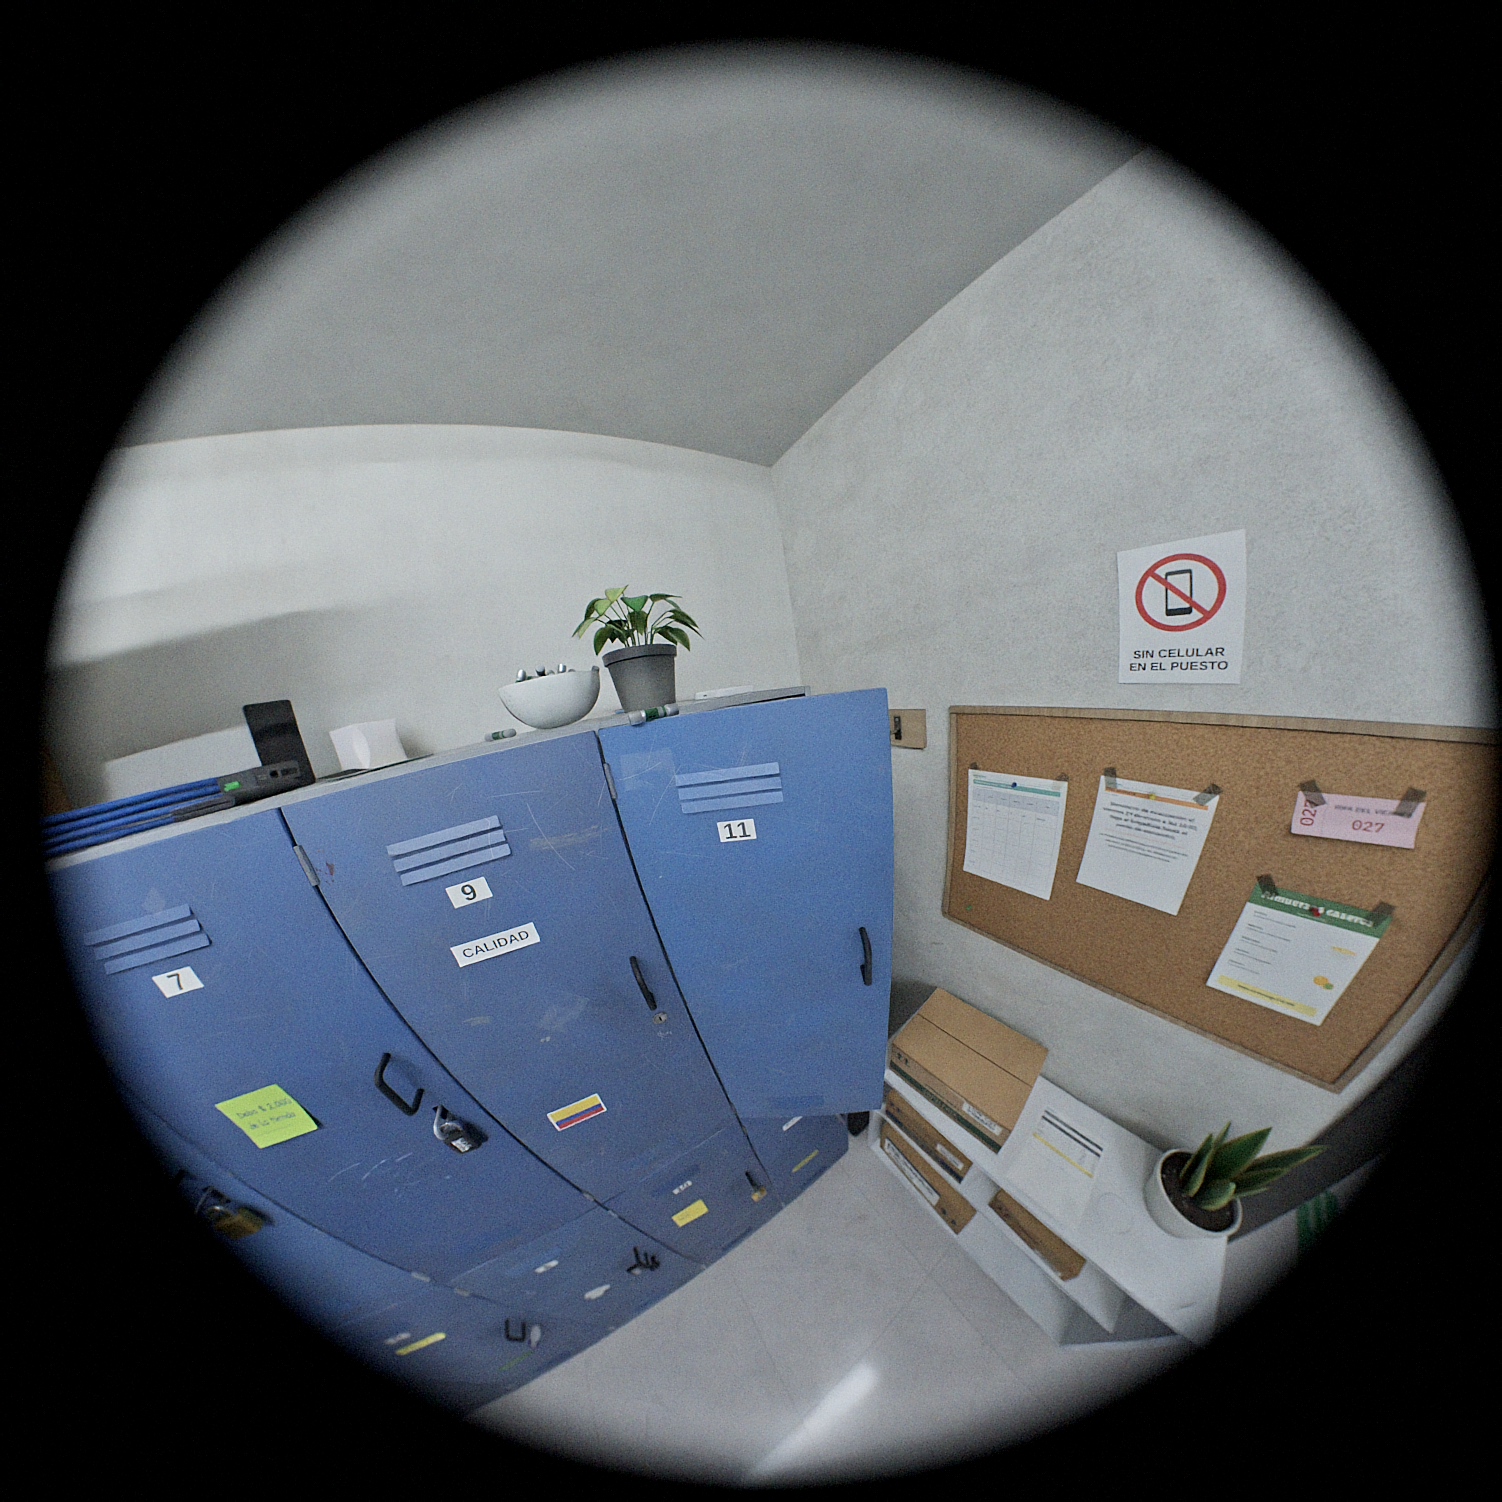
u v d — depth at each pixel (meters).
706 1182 0.503
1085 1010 0.491
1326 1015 0.182
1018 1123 0.487
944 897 0.748
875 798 0.332
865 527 0.682
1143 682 0.356
